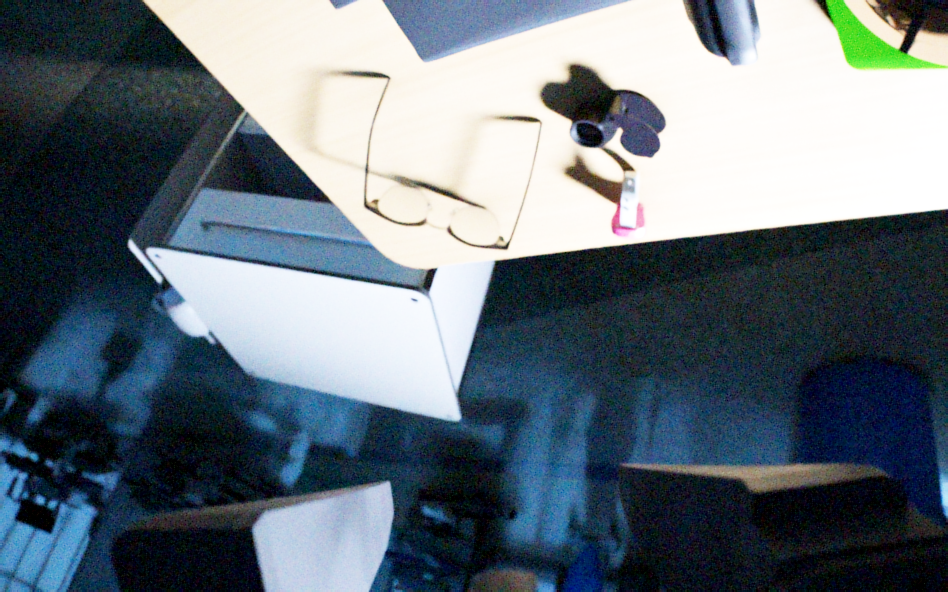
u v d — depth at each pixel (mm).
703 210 548
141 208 2542
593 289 2235
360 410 4048
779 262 1847
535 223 626
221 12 485
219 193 957
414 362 988
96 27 1689
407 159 592
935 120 401
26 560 9147
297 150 619
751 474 106
